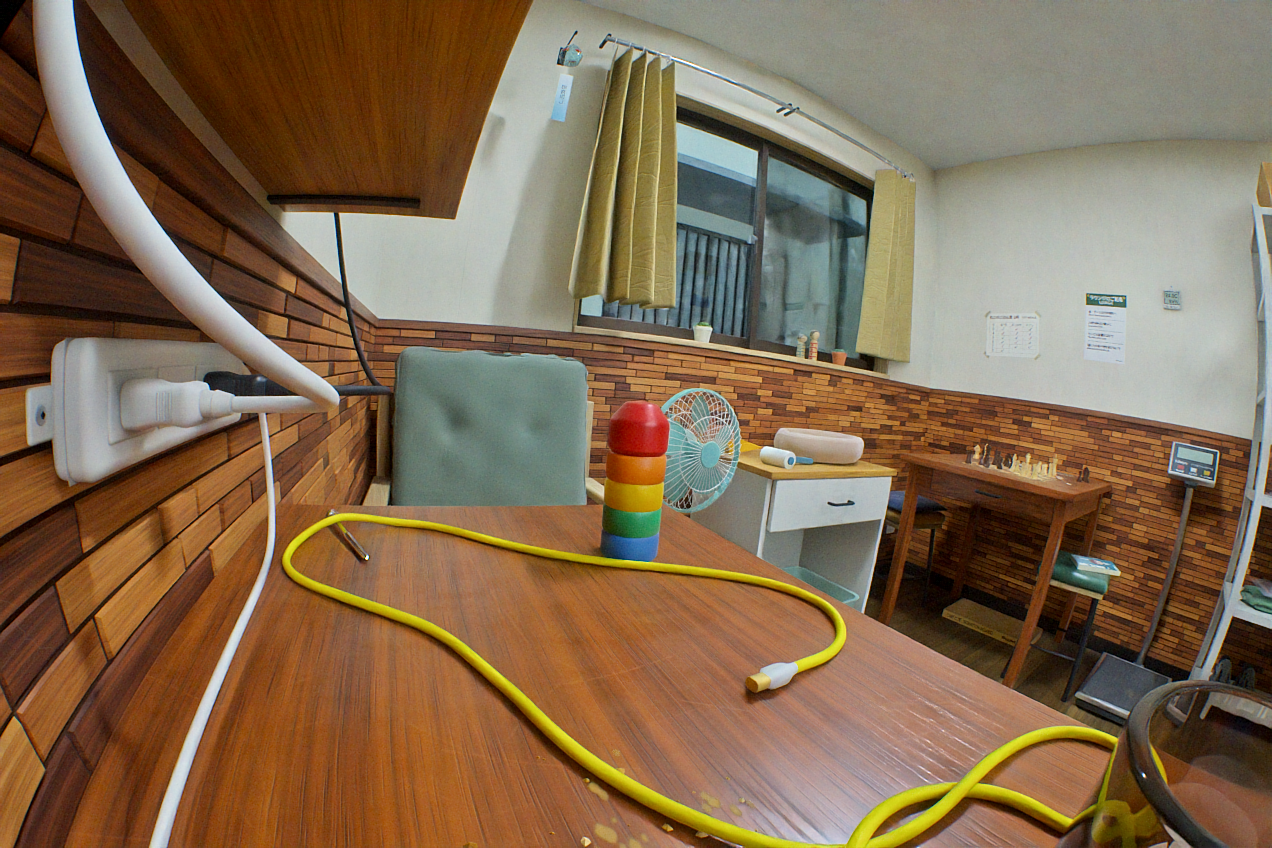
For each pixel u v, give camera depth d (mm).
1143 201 1183
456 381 1145
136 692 98
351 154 239
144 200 106
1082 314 1570
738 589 334
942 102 1545
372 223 890
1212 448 1020
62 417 67
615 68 1321
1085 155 1391
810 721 188
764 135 1743
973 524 2034
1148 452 1303
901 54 1310
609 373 1562
